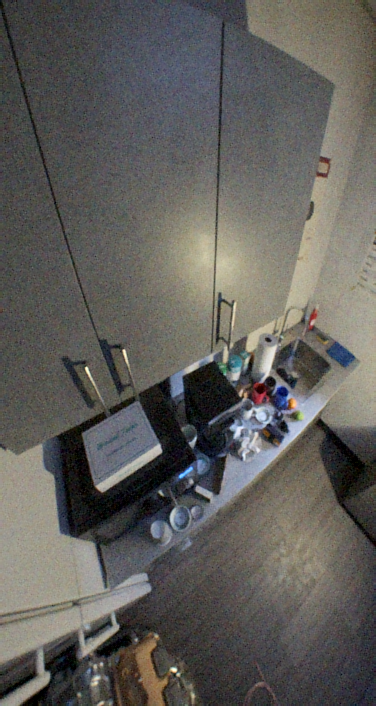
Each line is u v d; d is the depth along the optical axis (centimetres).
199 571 126.8
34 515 45.5
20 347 33.6
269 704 79.8
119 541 73.6
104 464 62.7
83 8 17.1
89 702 52.1
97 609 52.4
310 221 115.5
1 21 14.3
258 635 101.3
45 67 18.2
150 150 30.3
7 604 27.1
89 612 48.0
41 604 34.2
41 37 16.6
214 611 110.8
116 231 34.4
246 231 51.7
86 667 59.4
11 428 39.9
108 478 60.3
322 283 157.7
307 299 168.1
